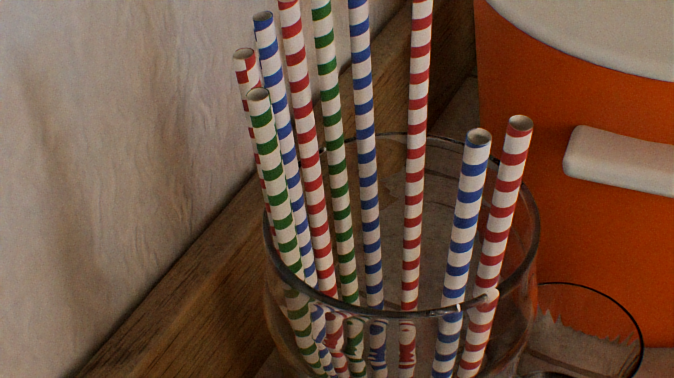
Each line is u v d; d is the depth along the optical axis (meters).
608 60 0.357
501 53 0.403
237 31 0.399
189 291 0.380
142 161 0.362
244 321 0.423
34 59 0.295
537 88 0.391
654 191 0.362
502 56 0.404
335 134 0.320
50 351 0.341
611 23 0.367
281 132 0.301
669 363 0.452
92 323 0.360
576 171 0.369
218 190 0.419
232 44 0.398
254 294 0.425
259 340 0.443
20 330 0.323
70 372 0.356
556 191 0.416
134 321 0.369
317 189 0.323
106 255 0.357
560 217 0.424
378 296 0.361
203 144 0.398
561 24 0.370
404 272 0.356
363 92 0.317
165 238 0.391
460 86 0.619
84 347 0.359
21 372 0.330
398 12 0.536
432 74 0.564
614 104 0.370
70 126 0.319
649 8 0.370
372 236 0.346
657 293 0.428
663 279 0.422
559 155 0.402
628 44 0.358
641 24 0.365
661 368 0.449
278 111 0.296
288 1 0.293
